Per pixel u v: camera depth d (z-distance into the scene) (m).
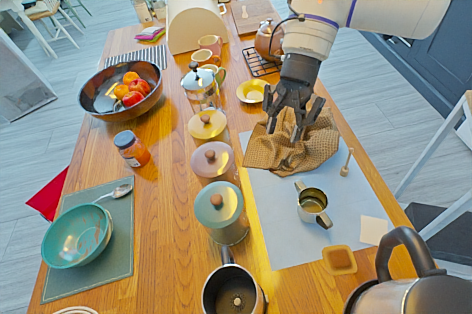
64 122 2.398
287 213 0.626
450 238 1.150
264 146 0.755
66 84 2.793
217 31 1.092
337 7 0.435
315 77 0.492
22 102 2.453
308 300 0.511
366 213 0.602
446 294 0.299
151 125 0.882
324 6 0.434
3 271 1.584
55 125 2.387
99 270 0.596
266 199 0.656
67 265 0.583
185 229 0.636
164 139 0.833
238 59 1.059
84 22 3.750
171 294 0.550
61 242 0.625
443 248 1.129
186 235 0.626
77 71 2.930
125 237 0.638
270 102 0.567
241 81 0.967
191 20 1.037
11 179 2.043
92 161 0.814
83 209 0.649
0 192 1.975
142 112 0.853
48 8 2.890
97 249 0.568
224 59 1.072
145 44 1.236
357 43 2.571
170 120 0.885
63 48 3.326
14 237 1.720
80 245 0.633
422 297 0.302
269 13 1.226
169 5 1.148
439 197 1.521
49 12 2.929
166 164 0.769
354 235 0.575
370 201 0.618
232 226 0.512
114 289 0.570
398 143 1.788
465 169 1.608
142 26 1.360
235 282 0.499
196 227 0.635
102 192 0.730
